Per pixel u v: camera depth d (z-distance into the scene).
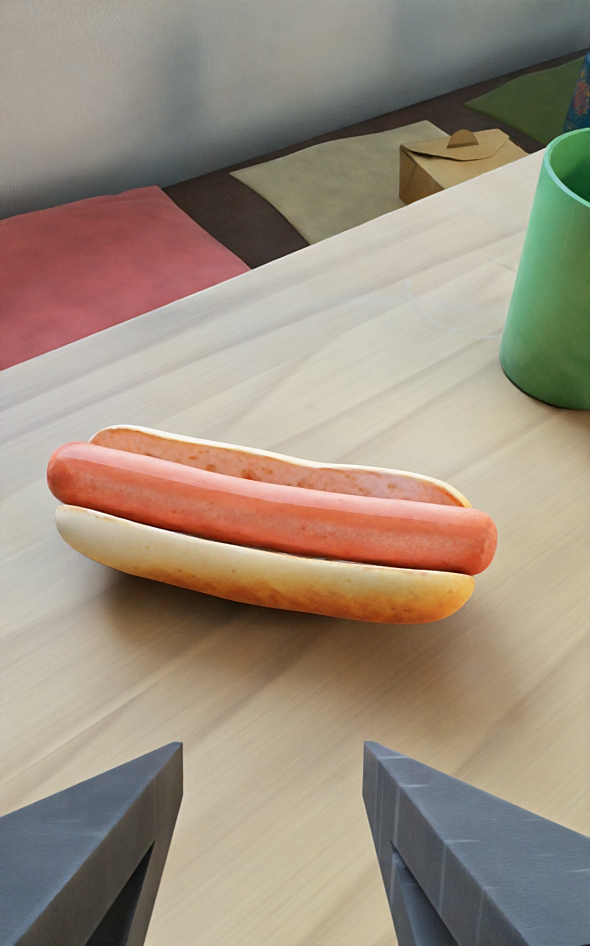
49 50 0.798
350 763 0.222
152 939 0.191
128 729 0.224
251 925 0.195
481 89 1.192
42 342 0.676
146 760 0.124
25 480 0.278
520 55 1.270
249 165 1.004
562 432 0.312
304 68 1.014
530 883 0.081
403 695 0.236
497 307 0.361
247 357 0.328
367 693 0.236
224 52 0.926
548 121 1.137
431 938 0.106
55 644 0.239
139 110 0.903
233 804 0.213
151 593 0.252
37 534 0.264
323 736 0.226
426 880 0.100
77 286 0.719
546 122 1.135
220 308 0.348
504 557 0.271
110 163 0.921
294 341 0.337
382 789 0.123
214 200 0.947
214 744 0.223
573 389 0.311
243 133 1.016
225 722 0.227
